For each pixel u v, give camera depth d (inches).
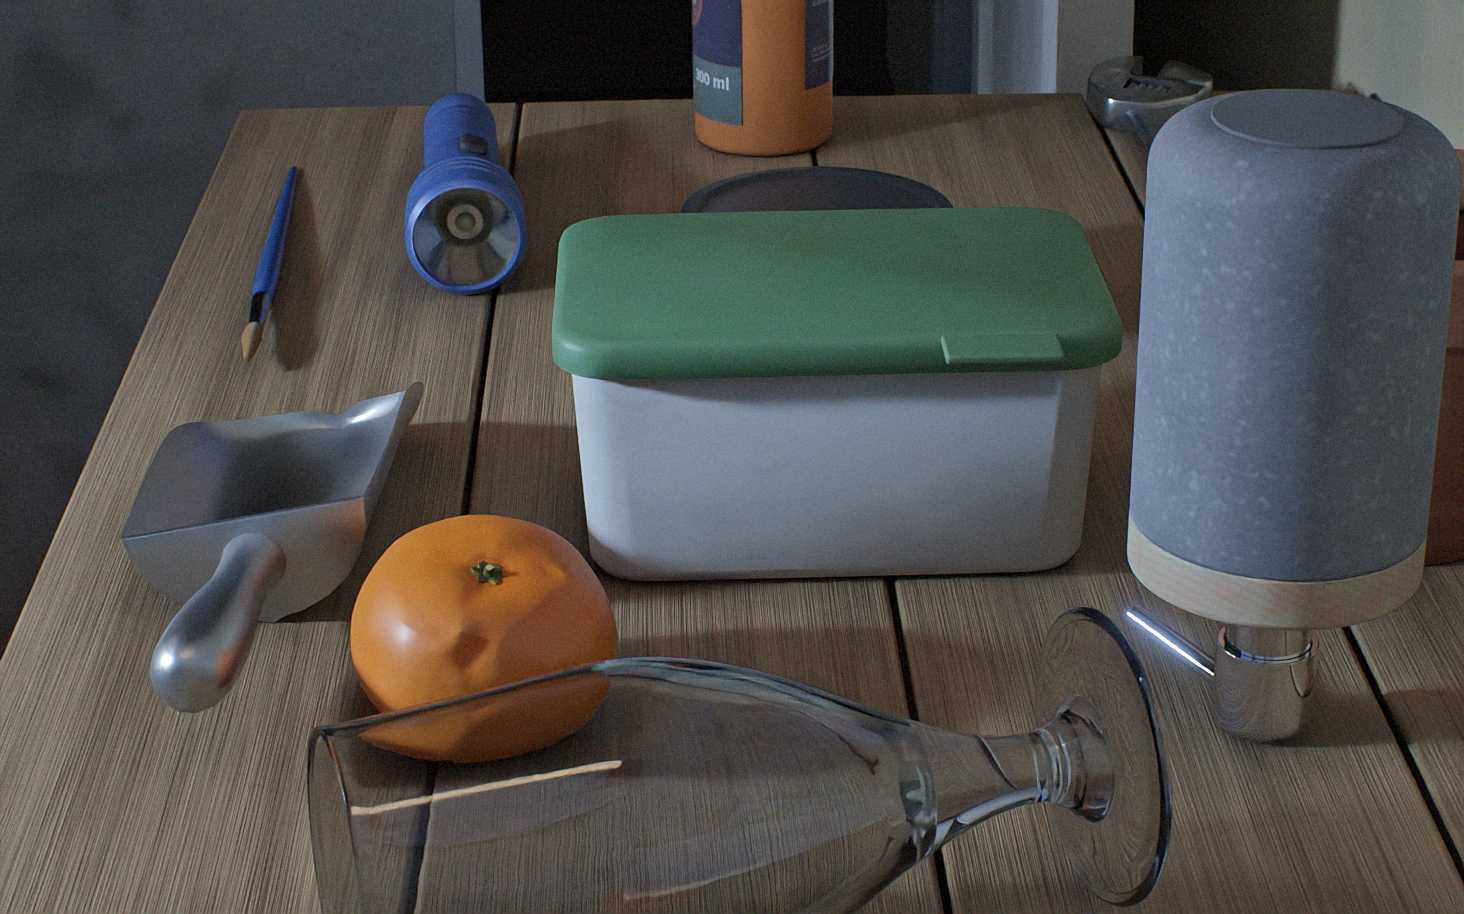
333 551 30.17
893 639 30.11
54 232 66.98
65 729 28.47
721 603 30.91
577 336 29.88
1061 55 50.89
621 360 29.70
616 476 30.57
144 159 67.56
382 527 32.78
